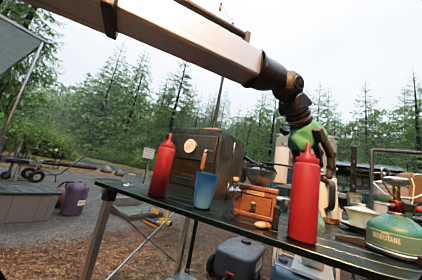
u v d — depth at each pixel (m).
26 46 2.102
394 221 0.370
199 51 0.313
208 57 0.325
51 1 0.250
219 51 0.318
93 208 2.757
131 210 2.793
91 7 0.249
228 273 1.351
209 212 0.476
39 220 1.952
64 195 2.525
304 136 0.421
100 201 3.245
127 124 24.112
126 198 3.024
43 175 3.875
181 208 0.463
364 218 0.566
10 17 9.258
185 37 0.293
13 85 8.528
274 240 0.339
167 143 0.598
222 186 0.793
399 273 0.268
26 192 1.830
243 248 1.585
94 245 0.611
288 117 0.444
